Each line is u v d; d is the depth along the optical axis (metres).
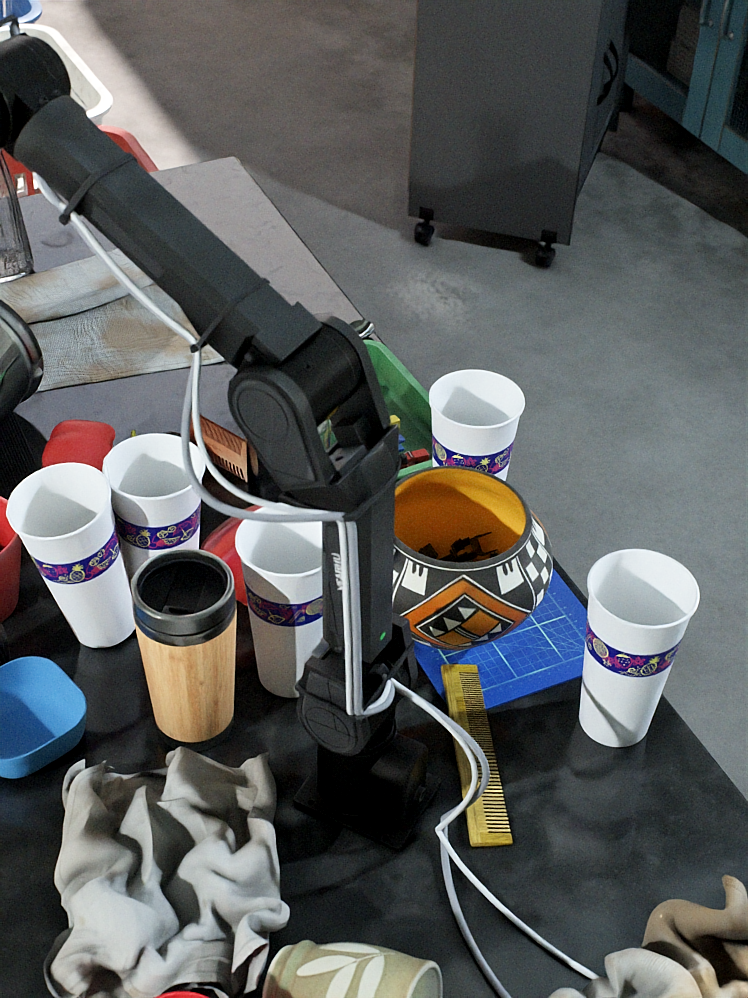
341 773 1.109
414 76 2.984
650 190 3.439
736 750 2.141
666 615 1.173
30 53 0.905
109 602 1.235
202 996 0.930
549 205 3.078
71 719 1.205
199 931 1.033
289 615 1.158
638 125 3.699
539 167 3.027
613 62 3.295
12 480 1.449
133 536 1.228
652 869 1.118
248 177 1.944
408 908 1.086
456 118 3.015
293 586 1.131
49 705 1.220
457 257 3.186
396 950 1.058
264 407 0.889
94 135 0.909
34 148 0.896
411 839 1.133
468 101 2.981
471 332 2.964
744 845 1.137
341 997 0.942
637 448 2.685
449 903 1.090
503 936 1.069
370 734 1.061
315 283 1.746
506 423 1.271
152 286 1.722
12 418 1.526
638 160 3.553
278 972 0.979
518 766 1.191
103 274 1.749
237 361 0.923
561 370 2.869
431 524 1.330
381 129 3.648
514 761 1.195
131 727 1.213
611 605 1.186
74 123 0.900
